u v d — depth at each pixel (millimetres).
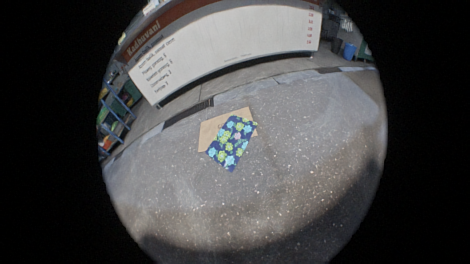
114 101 1477
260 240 233
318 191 276
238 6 503
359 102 436
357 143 304
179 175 439
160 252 186
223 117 611
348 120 395
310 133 427
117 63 1171
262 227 261
